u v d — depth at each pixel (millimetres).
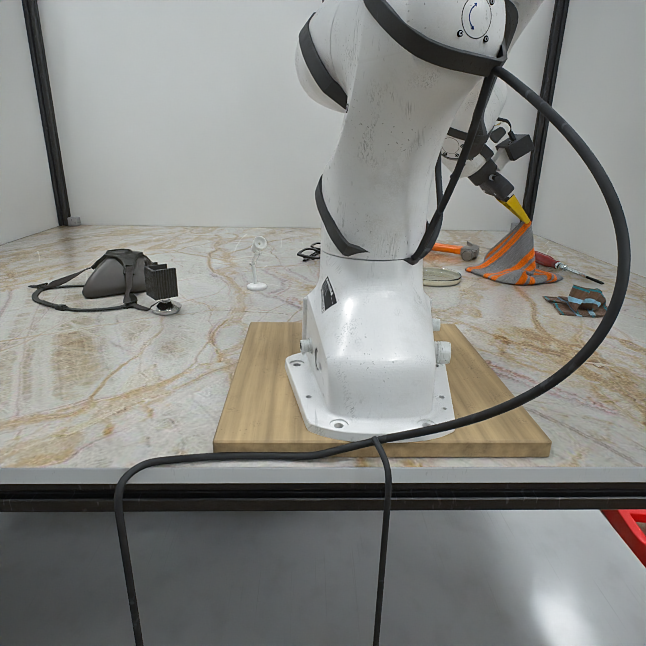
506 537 1121
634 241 1106
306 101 1487
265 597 961
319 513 1183
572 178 1366
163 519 1154
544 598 970
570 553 1080
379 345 439
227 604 944
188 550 1068
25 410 496
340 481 423
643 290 968
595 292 831
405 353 437
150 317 766
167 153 1528
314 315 500
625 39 1143
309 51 459
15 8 1325
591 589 992
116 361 610
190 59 1439
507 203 993
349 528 1138
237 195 1578
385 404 433
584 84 1310
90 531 1114
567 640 888
